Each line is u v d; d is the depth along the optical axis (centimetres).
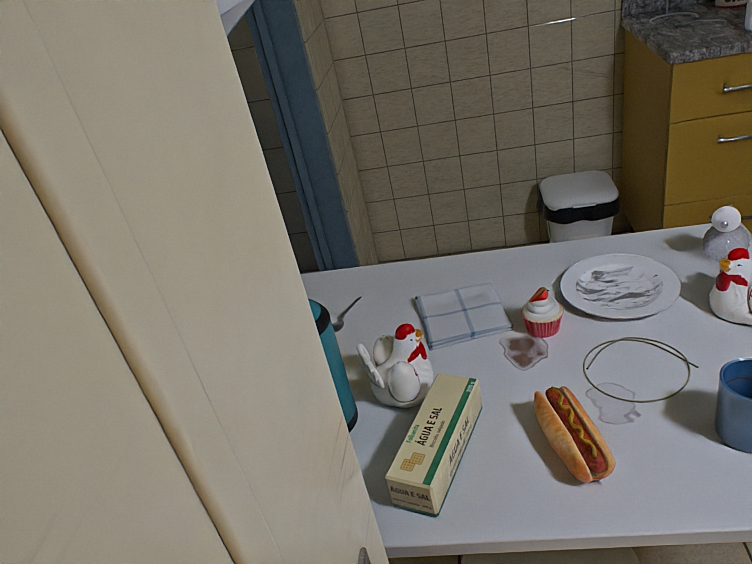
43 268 13.6
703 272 110.7
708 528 71.0
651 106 200.7
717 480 75.8
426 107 241.8
